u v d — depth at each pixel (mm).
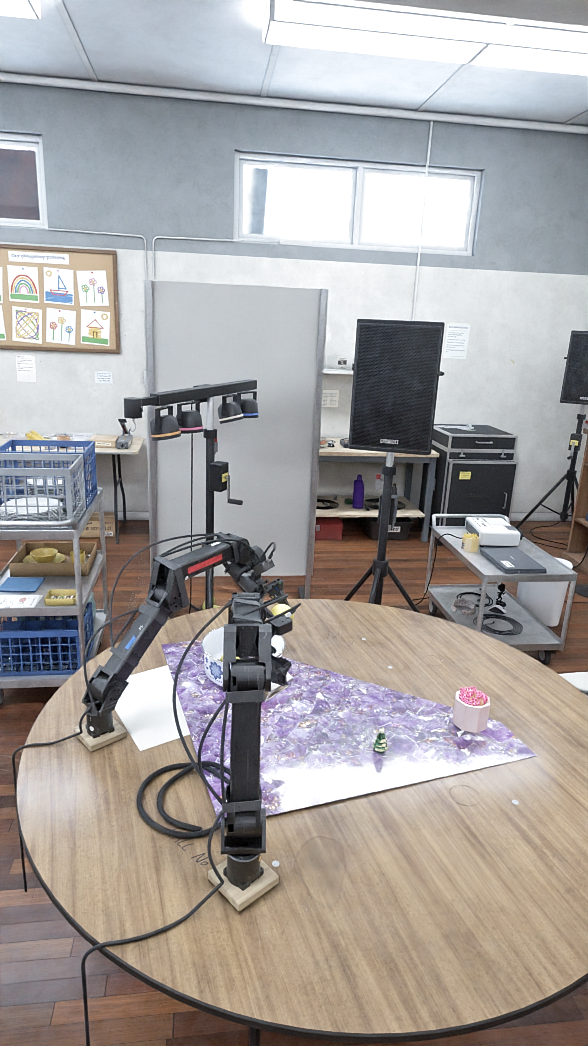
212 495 3224
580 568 4900
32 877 2042
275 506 3872
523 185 5226
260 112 4830
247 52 3999
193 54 4067
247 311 3519
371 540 5365
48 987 1715
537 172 5211
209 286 3456
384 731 1619
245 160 5008
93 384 5252
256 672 1120
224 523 3862
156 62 4222
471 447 5071
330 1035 941
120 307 5106
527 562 3361
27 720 2818
